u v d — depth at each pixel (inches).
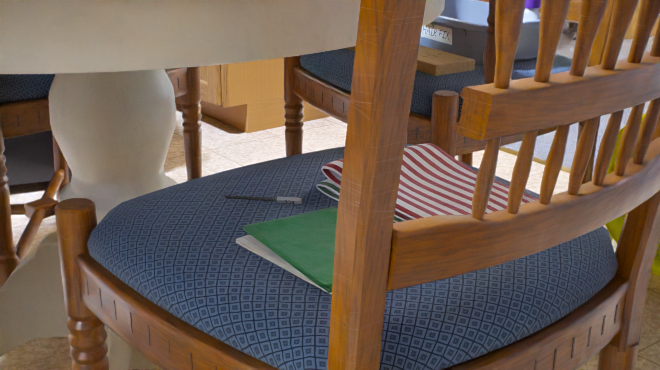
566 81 23.79
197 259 31.49
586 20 23.57
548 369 30.80
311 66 66.57
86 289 36.02
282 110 114.63
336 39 34.97
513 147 107.89
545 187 26.13
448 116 53.99
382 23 19.96
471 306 28.64
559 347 30.89
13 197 90.04
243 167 41.30
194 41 31.60
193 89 70.24
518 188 25.21
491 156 23.97
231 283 29.86
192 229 33.71
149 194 37.80
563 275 31.26
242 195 37.03
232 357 28.70
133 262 32.47
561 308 30.57
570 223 27.12
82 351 37.75
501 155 104.86
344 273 23.63
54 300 53.33
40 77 59.35
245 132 112.63
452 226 24.20
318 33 34.25
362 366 24.92
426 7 40.26
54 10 29.90
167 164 100.39
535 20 62.00
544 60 23.32
